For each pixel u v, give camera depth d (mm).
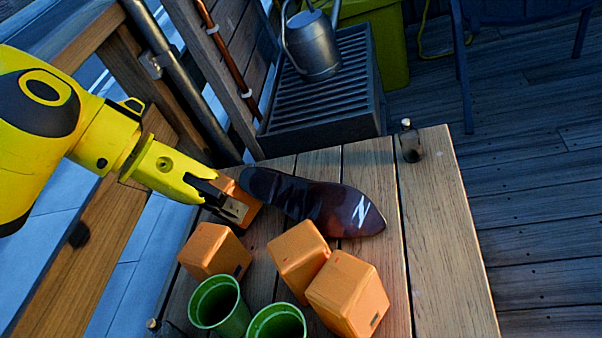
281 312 594
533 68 1764
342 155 918
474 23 1280
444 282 606
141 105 549
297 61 1357
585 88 1567
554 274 1115
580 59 1694
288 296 688
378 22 1761
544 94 1627
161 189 512
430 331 563
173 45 892
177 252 957
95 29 736
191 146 1043
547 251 1170
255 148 1261
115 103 483
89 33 720
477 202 1382
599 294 1036
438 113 1783
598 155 1331
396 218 722
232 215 568
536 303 1080
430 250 653
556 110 1542
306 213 732
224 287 679
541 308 1076
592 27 1817
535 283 1119
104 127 456
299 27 1262
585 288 1058
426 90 1939
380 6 1688
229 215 565
